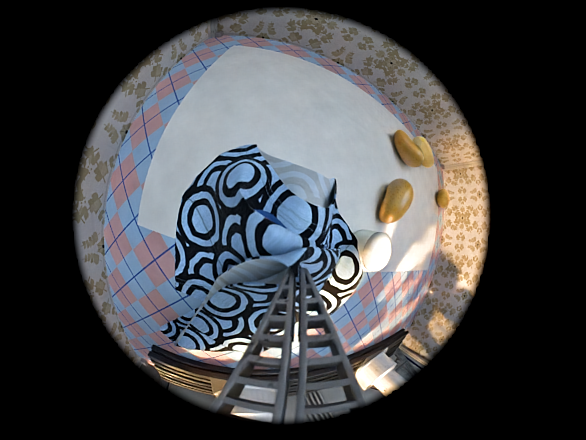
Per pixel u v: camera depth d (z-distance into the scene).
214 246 0.162
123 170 0.132
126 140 0.127
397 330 0.322
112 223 0.128
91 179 0.073
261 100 0.183
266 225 0.110
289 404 0.390
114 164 0.122
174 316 0.159
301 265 0.118
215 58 0.154
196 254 0.166
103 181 0.104
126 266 0.136
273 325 0.060
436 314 0.262
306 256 0.096
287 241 0.117
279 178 0.156
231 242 0.141
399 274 0.275
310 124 0.202
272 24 0.121
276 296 0.073
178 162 0.159
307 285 0.079
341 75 0.222
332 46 0.167
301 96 0.198
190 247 0.164
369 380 0.164
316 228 0.135
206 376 0.130
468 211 0.238
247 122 0.180
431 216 0.322
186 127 0.158
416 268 0.303
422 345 0.230
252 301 0.164
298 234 0.124
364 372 0.202
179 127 0.155
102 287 0.094
